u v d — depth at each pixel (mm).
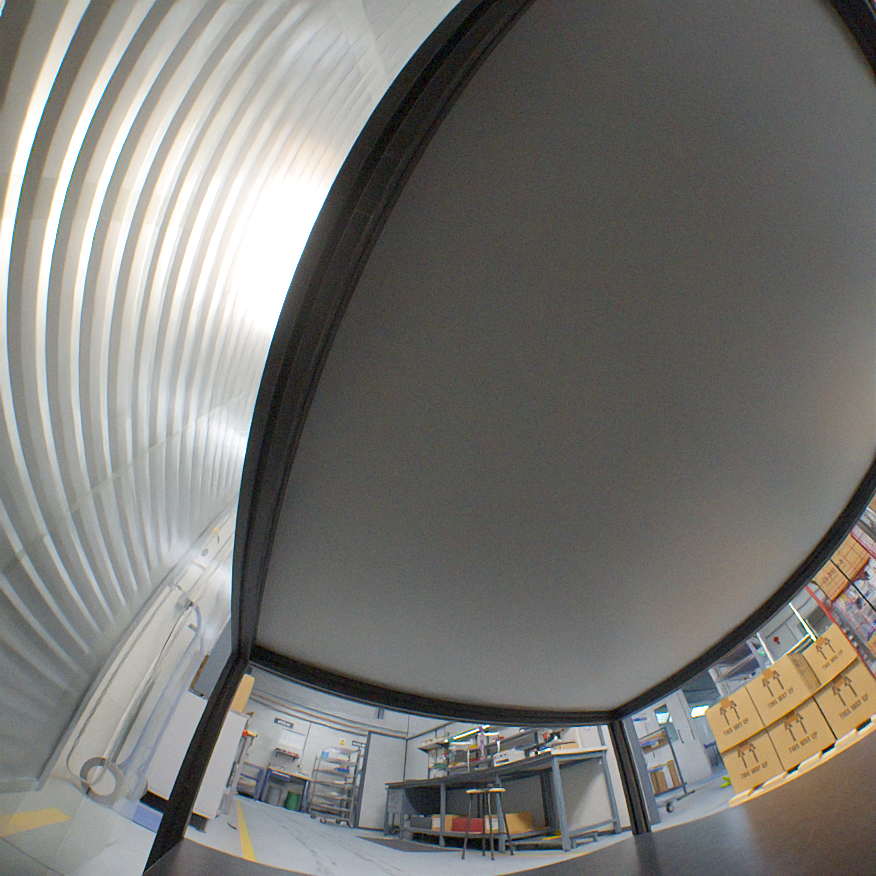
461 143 209
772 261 222
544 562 420
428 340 293
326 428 335
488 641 519
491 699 668
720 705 863
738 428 321
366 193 197
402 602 466
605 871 183
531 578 436
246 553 385
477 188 229
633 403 314
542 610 474
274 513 371
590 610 479
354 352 299
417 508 380
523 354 296
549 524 388
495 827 1538
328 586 456
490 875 645
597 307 272
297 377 265
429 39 129
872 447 321
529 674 594
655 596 470
